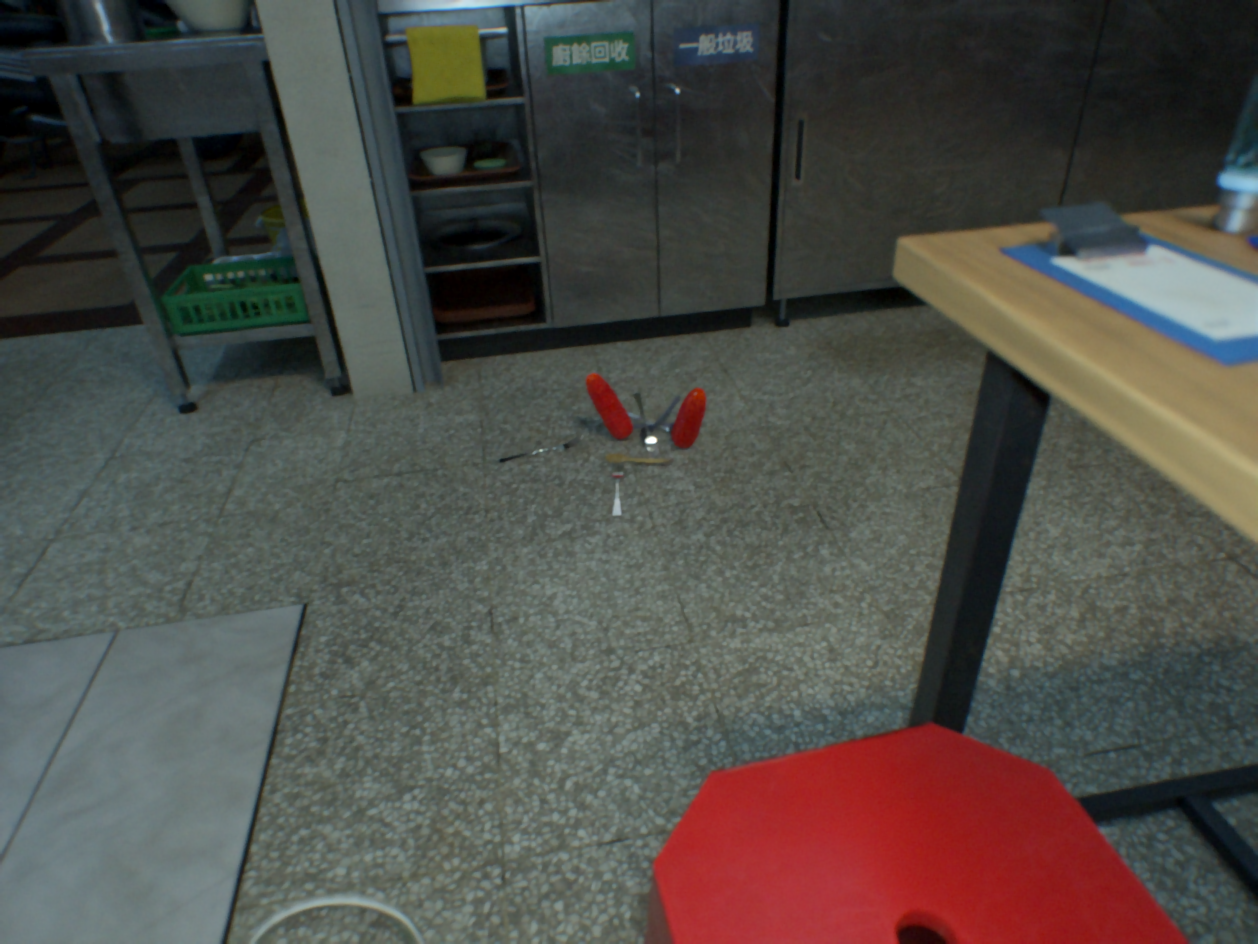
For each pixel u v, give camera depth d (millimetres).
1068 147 2105
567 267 2063
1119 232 479
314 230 1803
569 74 1832
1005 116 2036
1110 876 453
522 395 2006
